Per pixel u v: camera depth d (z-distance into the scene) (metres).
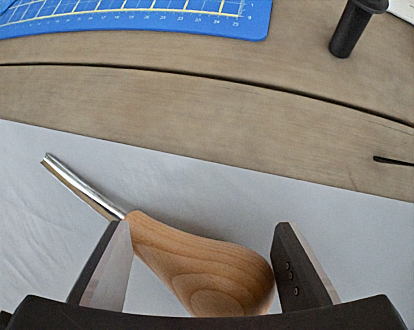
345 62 0.159
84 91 0.170
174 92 0.163
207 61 0.166
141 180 0.153
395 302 0.123
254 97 0.158
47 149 0.163
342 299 0.129
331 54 0.160
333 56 0.160
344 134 0.149
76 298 0.066
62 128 0.166
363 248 0.134
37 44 0.187
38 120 0.170
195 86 0.163
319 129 0.151
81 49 0.179
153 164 0.154
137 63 0.171
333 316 0.051
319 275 0.080
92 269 0.080
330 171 0.146
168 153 0.154
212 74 0.165
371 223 0.136
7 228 0.154
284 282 0.097
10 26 0.197
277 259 0.109
